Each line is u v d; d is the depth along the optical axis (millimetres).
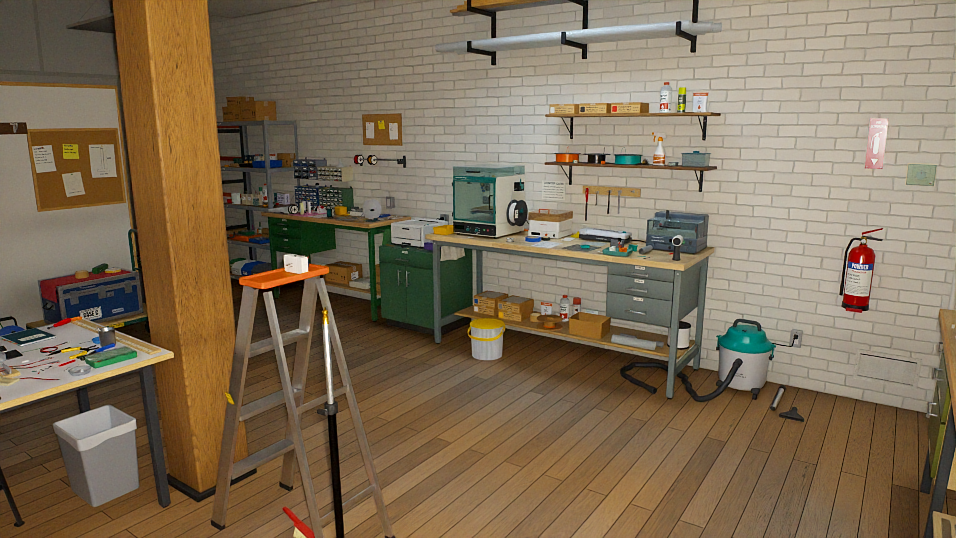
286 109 6518
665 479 3045
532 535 2626
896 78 3495
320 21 6005
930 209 3519
